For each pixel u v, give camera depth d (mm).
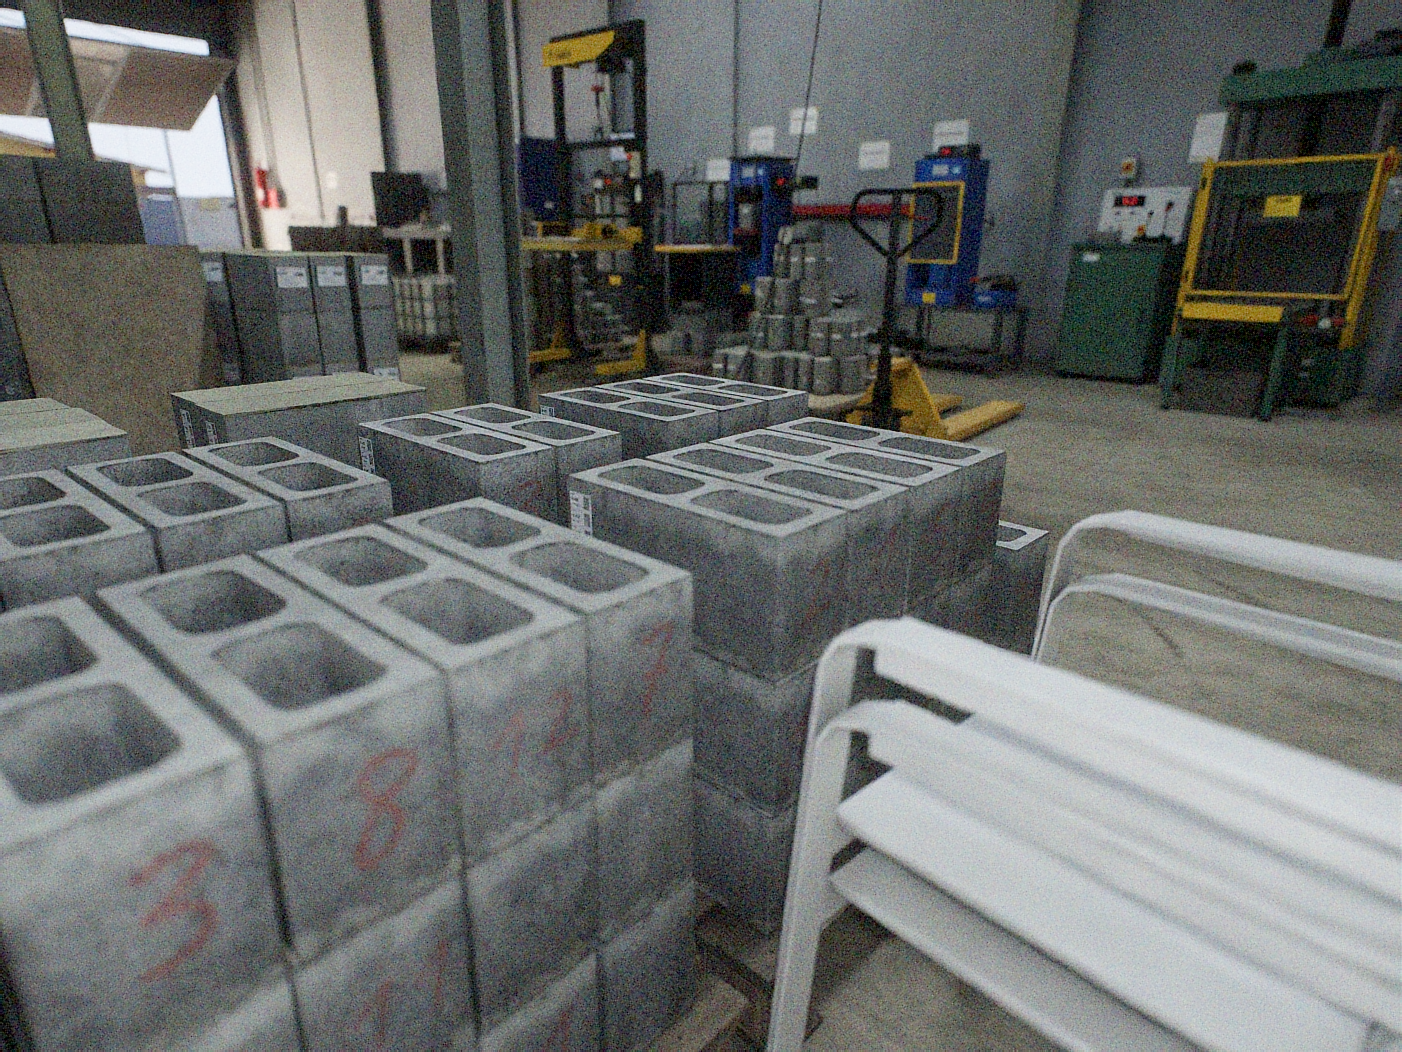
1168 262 5962
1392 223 4956
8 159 4179
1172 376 5310
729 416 1720
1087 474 3965
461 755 725
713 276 7341
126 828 546
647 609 857
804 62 7998
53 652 807
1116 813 612
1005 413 4936
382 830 685
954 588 1375
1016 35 6731
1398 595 855
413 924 730
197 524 1051
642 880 951
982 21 6875
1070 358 6399
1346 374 5300
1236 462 4176
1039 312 7085
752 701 1097
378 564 1004
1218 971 685
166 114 16069
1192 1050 710
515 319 3479
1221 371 5168
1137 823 602
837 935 1379
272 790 611
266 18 14470
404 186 12430
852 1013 1245
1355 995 505
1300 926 518
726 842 1196
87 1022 557
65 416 1512
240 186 16150
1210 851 575
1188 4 5967
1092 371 6317
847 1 7587
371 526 1032
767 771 1108
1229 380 5153
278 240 16145
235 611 915
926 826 841
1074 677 635
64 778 680
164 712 639
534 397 5678
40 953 528
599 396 1886
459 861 750
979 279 6366
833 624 1132
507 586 862
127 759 702
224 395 1710
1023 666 652
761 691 1082
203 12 15225
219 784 582
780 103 8266
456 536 1106
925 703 1398
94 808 536
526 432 1583
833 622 1131
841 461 1383
